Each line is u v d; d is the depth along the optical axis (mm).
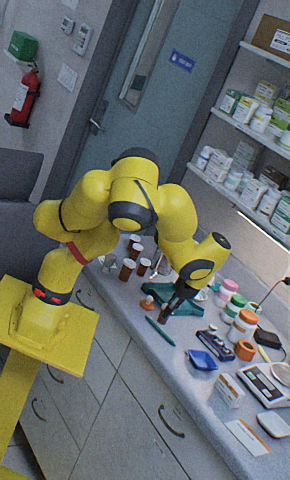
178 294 1938
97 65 3528
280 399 1791
